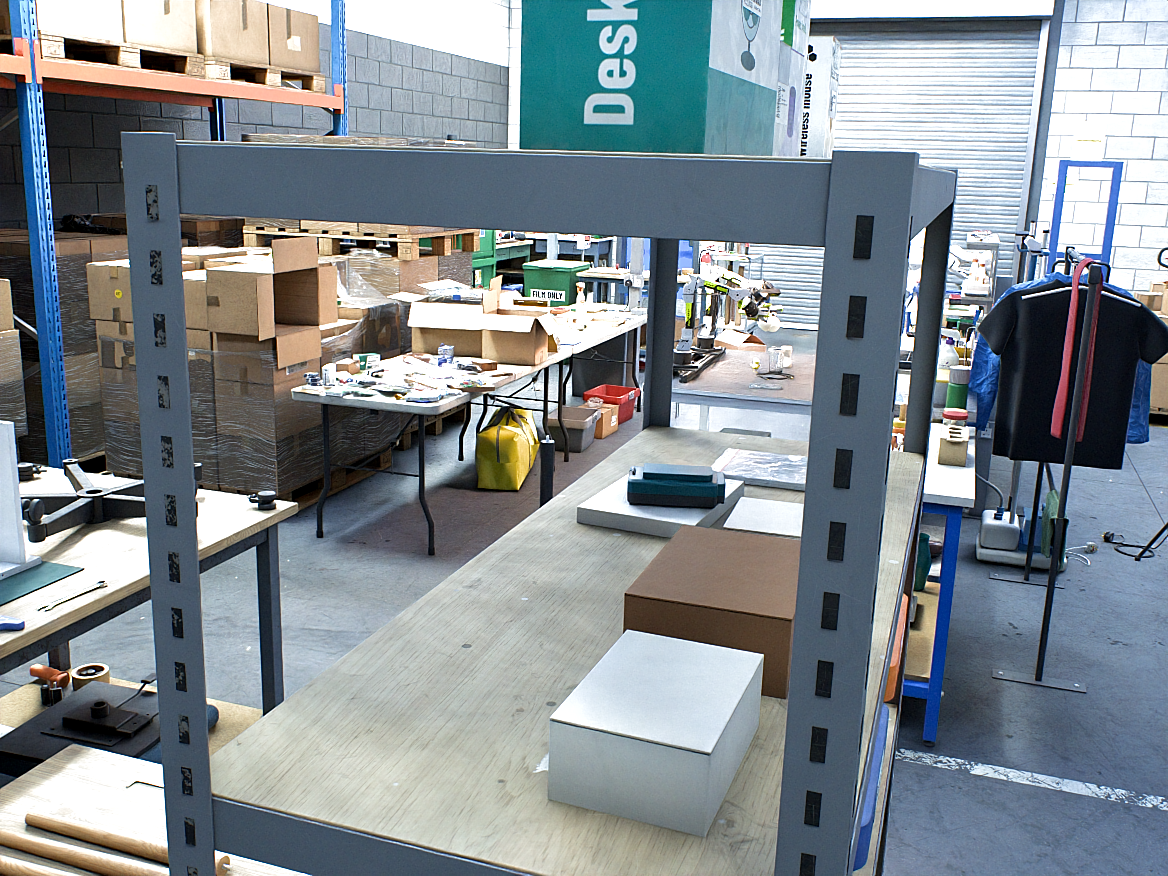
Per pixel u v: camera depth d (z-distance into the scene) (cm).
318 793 74.8
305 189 62.1
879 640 102.1
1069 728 372.7
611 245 1352.3
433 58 1167.3
